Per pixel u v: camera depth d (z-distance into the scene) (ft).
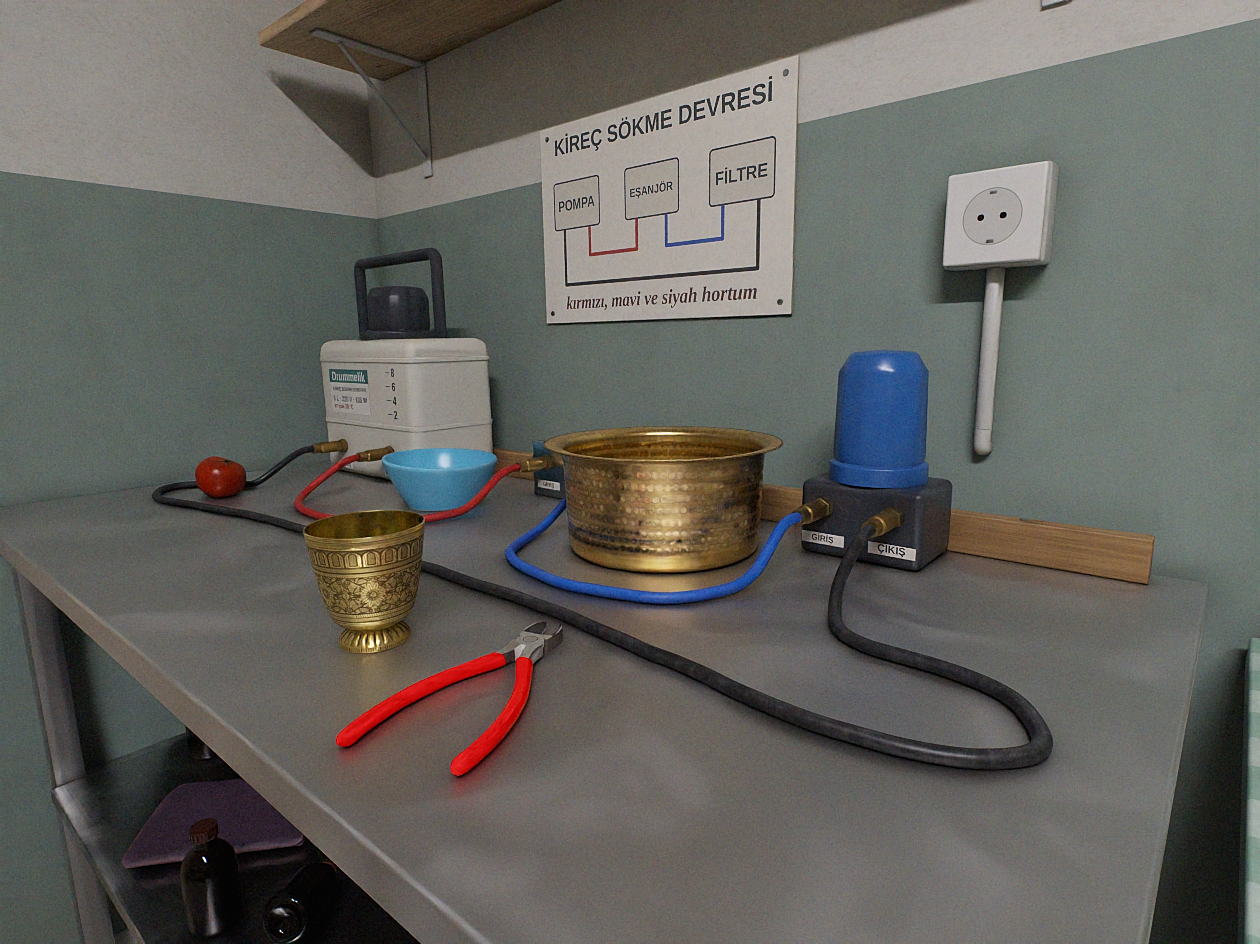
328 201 4.283
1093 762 1.189
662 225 3.094
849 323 2.636
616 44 3.125
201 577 2.213
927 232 2.412
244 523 2.874
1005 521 2.225
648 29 3.007
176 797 3.151
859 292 2.594
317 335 4.323
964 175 2.199
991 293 2.259
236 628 1.810
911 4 2.339
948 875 0.946
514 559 2.241
